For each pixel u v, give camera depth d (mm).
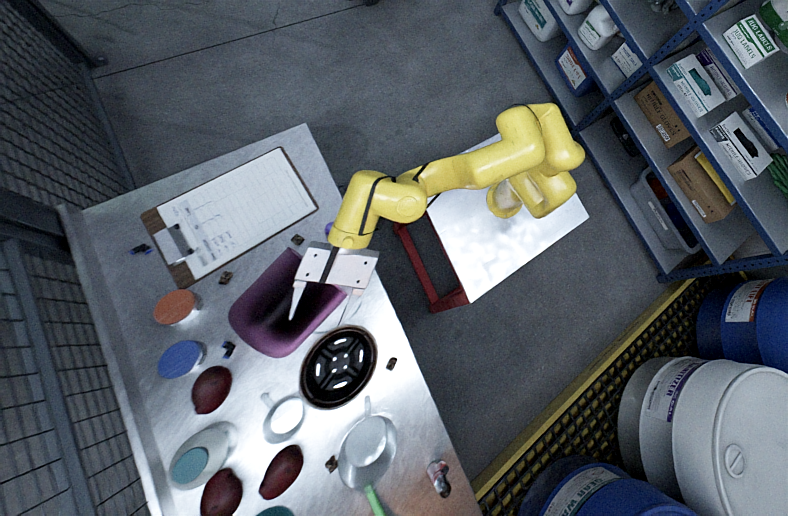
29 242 1075
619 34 2591
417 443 1314
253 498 1173
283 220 1423
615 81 2459
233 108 2305
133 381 1170
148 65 2268
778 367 1968
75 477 916
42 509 820
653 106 2350
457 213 1574
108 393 1779
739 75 1733
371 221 971
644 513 1438
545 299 2412
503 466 1951
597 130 2828
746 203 1935
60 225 1202
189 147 2177
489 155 1051
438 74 2748
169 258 1291
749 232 2339
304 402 1272
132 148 2108
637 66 2386
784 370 1943
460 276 1495
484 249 1555
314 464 1231
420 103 2633
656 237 2656
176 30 2375
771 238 1902
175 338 1244
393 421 1316
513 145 1070
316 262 949
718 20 1822
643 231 2643
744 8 1912
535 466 2100
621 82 2470
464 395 2124
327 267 950
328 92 2487
